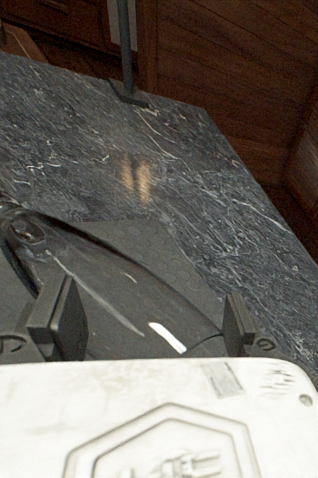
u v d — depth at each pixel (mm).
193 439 64
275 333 536
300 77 1495
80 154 480
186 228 533
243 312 131
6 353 77
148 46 1061
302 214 2088
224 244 568
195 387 74
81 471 51
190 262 504
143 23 1012
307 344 569
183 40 1110
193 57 1173
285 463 68
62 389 61
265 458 66
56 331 89
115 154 521
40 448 51
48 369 63
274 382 87
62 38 1515
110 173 496
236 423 71
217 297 501
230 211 622
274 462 67
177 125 655
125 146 542
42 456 50
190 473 57
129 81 583
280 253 650
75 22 1454
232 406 74
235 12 1127
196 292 478
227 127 1502
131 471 54
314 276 681
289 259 658
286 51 1351
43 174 430
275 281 600
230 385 79
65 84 530
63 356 96
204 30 1120
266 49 1297
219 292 509
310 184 1855
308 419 82
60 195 429
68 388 61
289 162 1892
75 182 452
